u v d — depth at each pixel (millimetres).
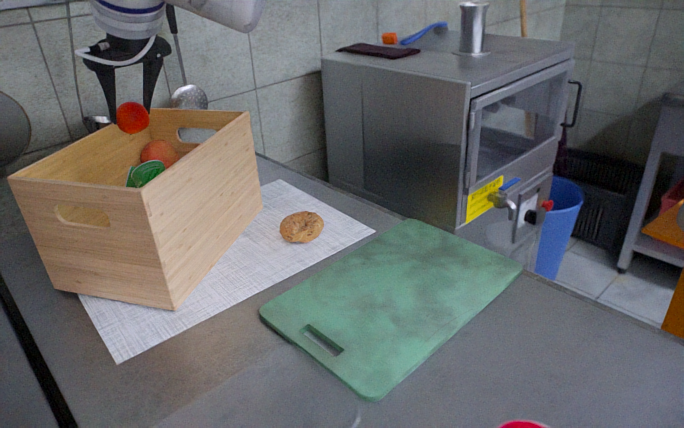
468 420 600
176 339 756
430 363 684
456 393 636
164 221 750
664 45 2198
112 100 776
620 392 621
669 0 2123
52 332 787
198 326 780
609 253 2293
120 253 773
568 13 2449
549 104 1484
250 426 612
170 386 675
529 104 1533
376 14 1599
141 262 768
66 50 1031
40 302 858
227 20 619
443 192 1248
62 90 1052
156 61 775
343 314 766
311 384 664
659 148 1831
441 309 762
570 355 679
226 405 642
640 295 2024
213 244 900
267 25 1339
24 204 785
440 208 1277
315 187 1188
